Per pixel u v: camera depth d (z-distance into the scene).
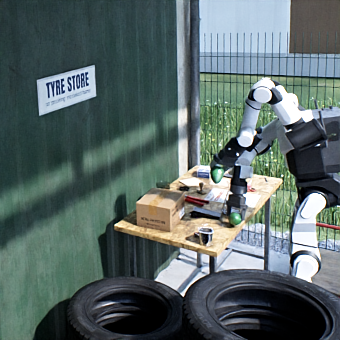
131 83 3.225
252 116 2.432
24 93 2.440
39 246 2.610
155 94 3.509
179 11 3.894
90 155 2.922
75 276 2.884
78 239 2.896
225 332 1.787
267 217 3.437
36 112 2.504
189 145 4.229
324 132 2.310
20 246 2.483
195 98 4.063
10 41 2.335
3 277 2.421
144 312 2.549
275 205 4.725
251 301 2.209
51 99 2.587
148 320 2.552
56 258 2.744
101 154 3.004
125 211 3.274
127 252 3.335
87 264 2.973
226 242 2.646
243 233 4.323
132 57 3.203
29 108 2.469
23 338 2.554
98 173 3.007
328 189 2.523
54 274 2.734
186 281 3.681
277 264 3.814
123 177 3.222
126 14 3.127
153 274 3.665
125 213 3.276
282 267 3.769
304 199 2.576
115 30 3.020
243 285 2.099
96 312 2.610
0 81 2.294
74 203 2.839
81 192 2.876
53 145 2.649
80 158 2.840
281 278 2.089
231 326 2.133
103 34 2.933
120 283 2.582
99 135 2.975
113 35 3.015
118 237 3.250
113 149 3.125
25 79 2.434
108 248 3.141
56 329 2.776
